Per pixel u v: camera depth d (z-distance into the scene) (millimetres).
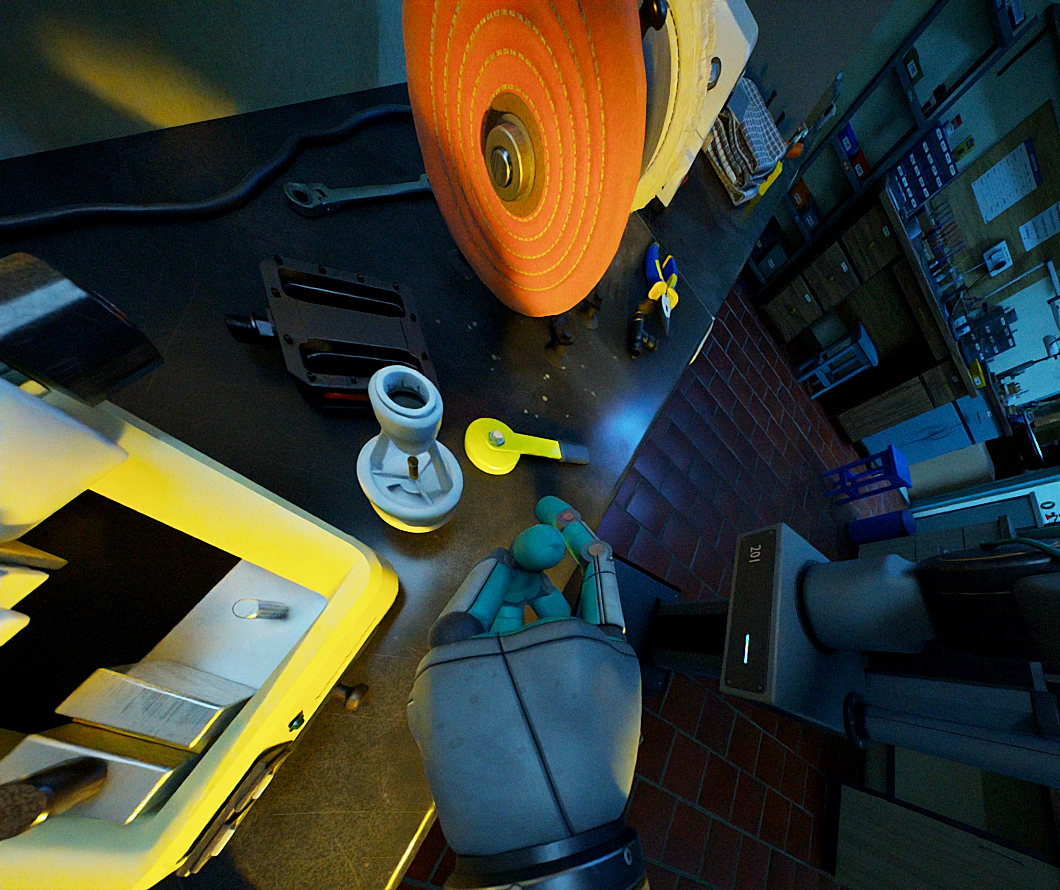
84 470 82
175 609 144
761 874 1425
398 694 195
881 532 2405
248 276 194
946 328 2064
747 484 1965
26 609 124
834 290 2182
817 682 425
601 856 67
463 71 145
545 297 212
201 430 171
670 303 405
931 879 1353
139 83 171
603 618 122
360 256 231
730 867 1341
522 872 64
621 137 140
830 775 1825
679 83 214
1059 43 1443
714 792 1371
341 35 225
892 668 480
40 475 75
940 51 1643
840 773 1910
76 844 87
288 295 190
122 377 87
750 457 2043
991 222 1957
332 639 126
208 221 189
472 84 147
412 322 211
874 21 655
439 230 268
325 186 220
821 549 2325
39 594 127
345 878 168
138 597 139
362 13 227
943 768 1809
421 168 270
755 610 437
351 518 199
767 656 396
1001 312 2163
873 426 2726
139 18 159
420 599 210
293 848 161
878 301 2434
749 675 406
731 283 538
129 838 92
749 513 1916
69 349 77
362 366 207
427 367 211
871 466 3258
